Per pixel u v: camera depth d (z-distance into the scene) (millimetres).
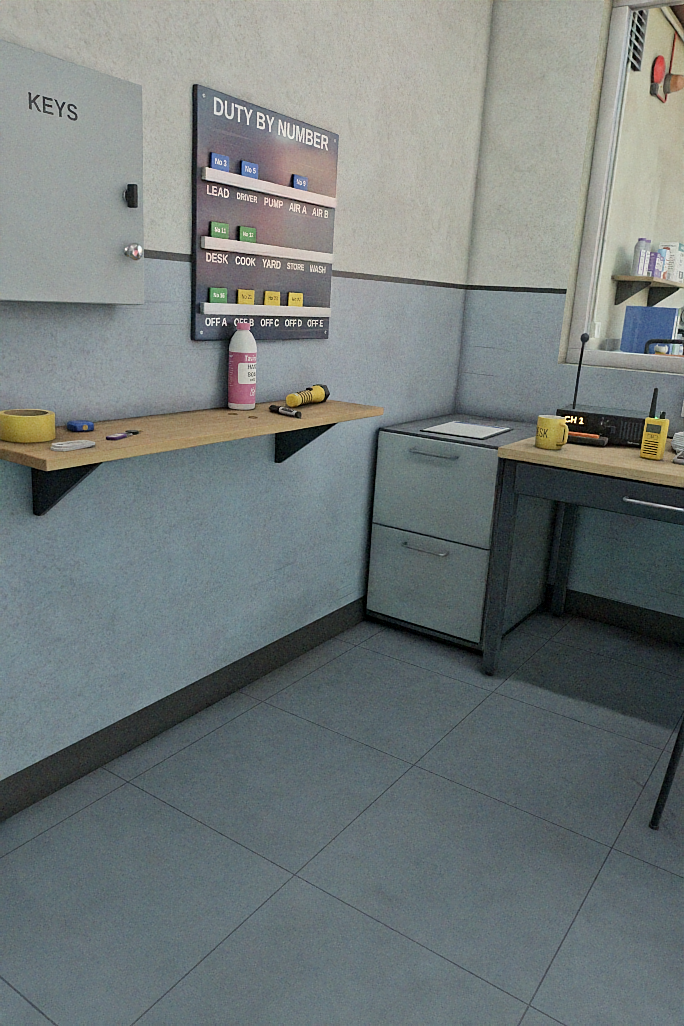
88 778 1861
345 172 2262
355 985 1340
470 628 2591
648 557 2836
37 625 1673
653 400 2223
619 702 2373
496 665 2495
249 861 1619
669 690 2468
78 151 1442
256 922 1462
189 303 1856
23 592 1628
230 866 1601
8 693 1645
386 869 1618
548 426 2293
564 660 2638
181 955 1380
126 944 1397
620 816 1833
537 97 2759
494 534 2499
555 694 2400
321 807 1804
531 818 1807
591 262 2846
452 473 2522
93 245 1508
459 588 2587
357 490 2659
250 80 1882
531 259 2876
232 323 1970
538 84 2749
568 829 1776
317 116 2111
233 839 1681
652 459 2244
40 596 1665
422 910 1514
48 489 1566
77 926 1430
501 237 2924
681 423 2688
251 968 1362
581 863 1669
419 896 1550
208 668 2181
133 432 1566
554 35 2689
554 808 1849
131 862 1597
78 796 1793
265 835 1699
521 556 2750
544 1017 1300
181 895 1517
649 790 1940
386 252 2524
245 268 1970
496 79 2827
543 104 2752
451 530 2563
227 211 1880
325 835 1710
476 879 1605
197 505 2015
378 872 1609
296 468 2342
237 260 1941
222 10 1768
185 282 1833
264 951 1399
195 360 1909
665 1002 1342
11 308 1482
